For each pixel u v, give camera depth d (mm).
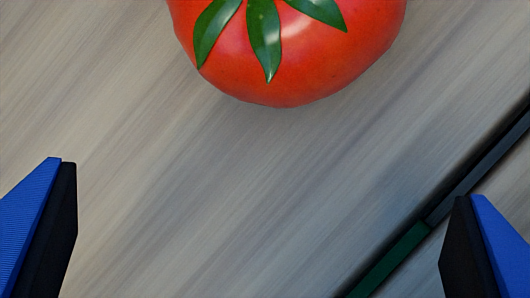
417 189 217
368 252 221
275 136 229
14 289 93
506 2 212
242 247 231
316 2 181
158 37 240
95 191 244
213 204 234
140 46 241
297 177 227
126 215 241
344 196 223
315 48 186
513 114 218
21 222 101
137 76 241
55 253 106
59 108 248
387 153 220
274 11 185
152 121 239
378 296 220
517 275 101
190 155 236
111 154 243
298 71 190
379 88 221
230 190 232
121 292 241
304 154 226
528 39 210
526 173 209
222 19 188
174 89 238
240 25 189
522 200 210
